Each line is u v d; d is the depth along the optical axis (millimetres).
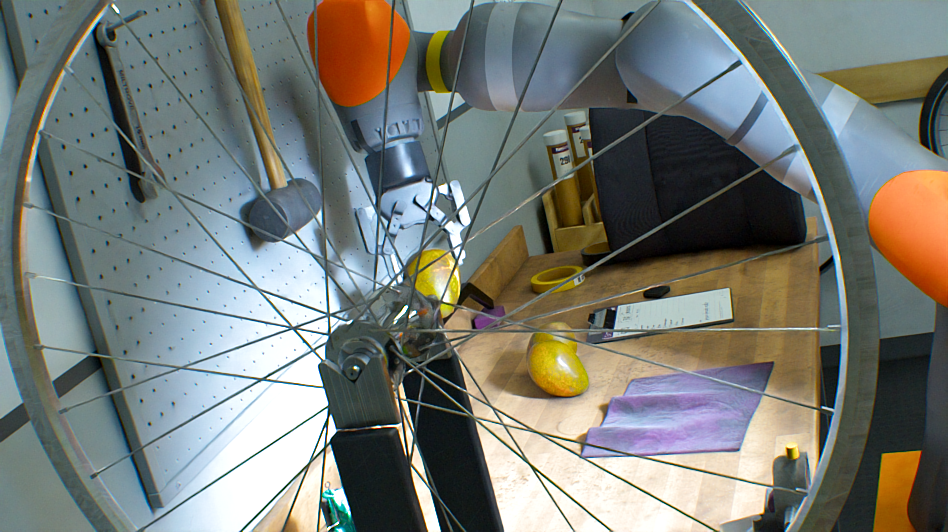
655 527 1226
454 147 2115
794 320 1712
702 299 1889
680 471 1337
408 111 1415
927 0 3218
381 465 701
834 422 682
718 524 1198
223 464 1250
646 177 2095
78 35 733
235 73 1300
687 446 1391
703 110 1246
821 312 3636
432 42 1486
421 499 1424
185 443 1158
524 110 1385
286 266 1420
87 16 723
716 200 2068
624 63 1270
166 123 1198
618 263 2209
